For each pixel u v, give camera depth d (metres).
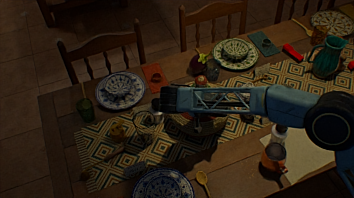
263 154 1.215
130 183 1.246
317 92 1.510
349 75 1.573
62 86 2.559
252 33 1.788
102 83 1.551
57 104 1.500
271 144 1.236
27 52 2.819
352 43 1.717
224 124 1.338
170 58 1.677
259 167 1.277
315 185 1.997
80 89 1.555
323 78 1.559
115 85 1.536
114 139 1.332
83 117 1.397
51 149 1.349
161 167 1.286
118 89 1.524
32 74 2.651
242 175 1.257
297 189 1.983
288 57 1.664
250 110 0.821
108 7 3.211
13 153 2.185
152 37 2.910
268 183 1.234
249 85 1.460
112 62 2.719
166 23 3.032
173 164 1.293
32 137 2.263
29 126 2.323
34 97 2.493
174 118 1.309
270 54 1.669
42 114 1.465
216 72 1.594
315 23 1.802
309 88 1.526
